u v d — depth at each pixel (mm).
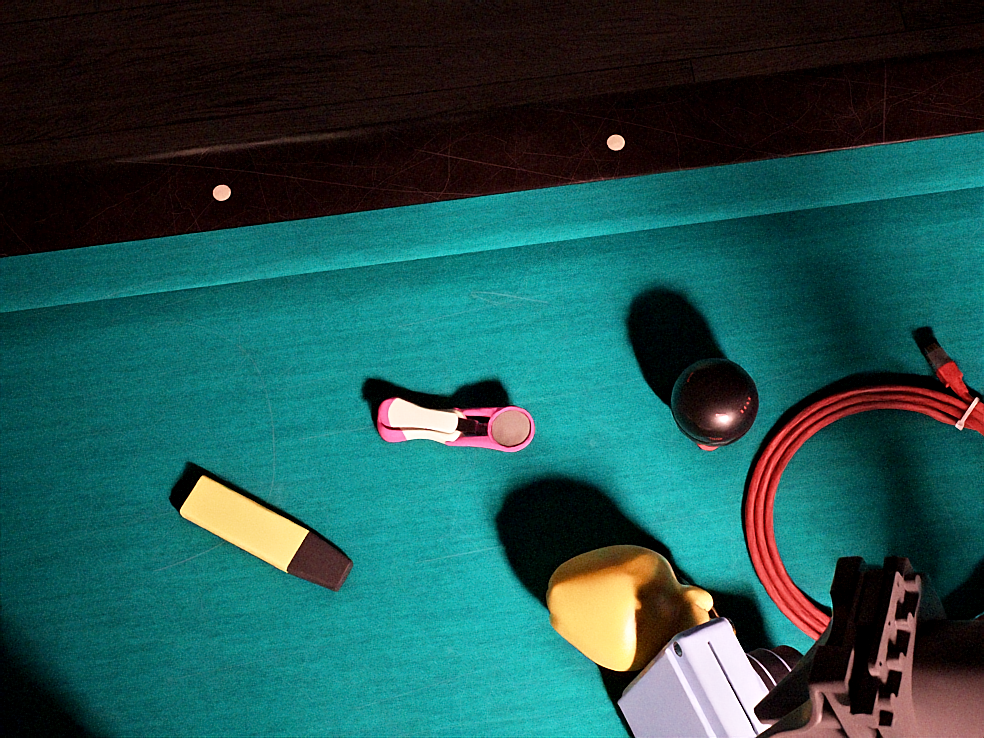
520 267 1281
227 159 1278
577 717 1153
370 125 1296
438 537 1203
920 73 1291
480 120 1288
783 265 1276
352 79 2217
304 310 1272
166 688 1167
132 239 1253
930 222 1286
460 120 1290
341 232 1250
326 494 1217
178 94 2215
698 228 1289
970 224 1285
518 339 1259
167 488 1222
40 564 1203
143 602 1190
